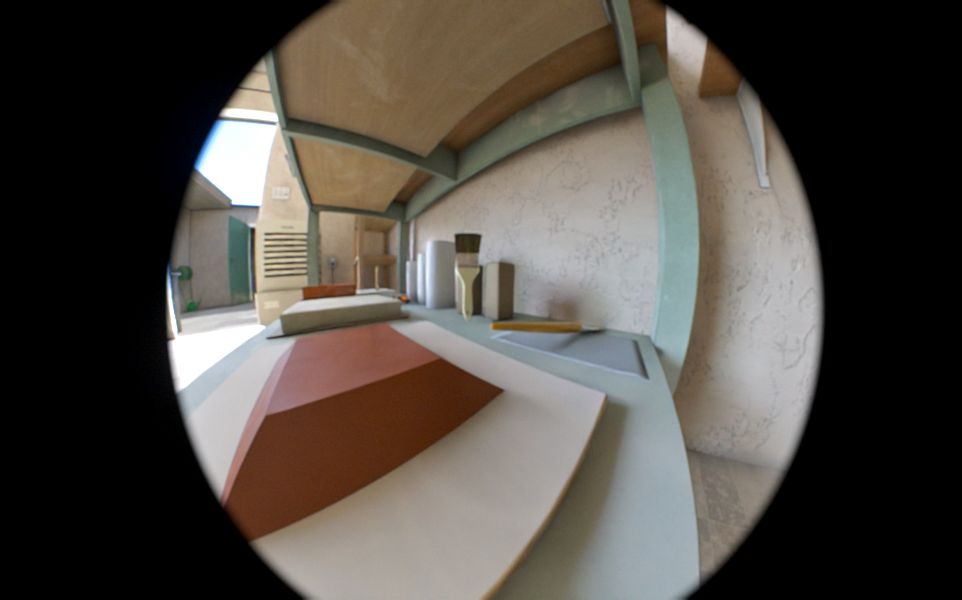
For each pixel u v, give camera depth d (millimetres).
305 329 227
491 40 142
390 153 394
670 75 149
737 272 169
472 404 96
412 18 91
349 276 1510
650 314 304
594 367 171
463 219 708
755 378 141
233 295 1693
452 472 56
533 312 519
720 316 200
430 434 72
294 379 59
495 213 581
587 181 360
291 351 85
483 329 316
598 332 301
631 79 148
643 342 238
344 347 108
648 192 271
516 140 395
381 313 351
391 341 130
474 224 662
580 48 169
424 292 615
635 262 317
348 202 669
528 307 530
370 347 114
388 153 390
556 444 71
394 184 602
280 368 70
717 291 202
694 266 175
